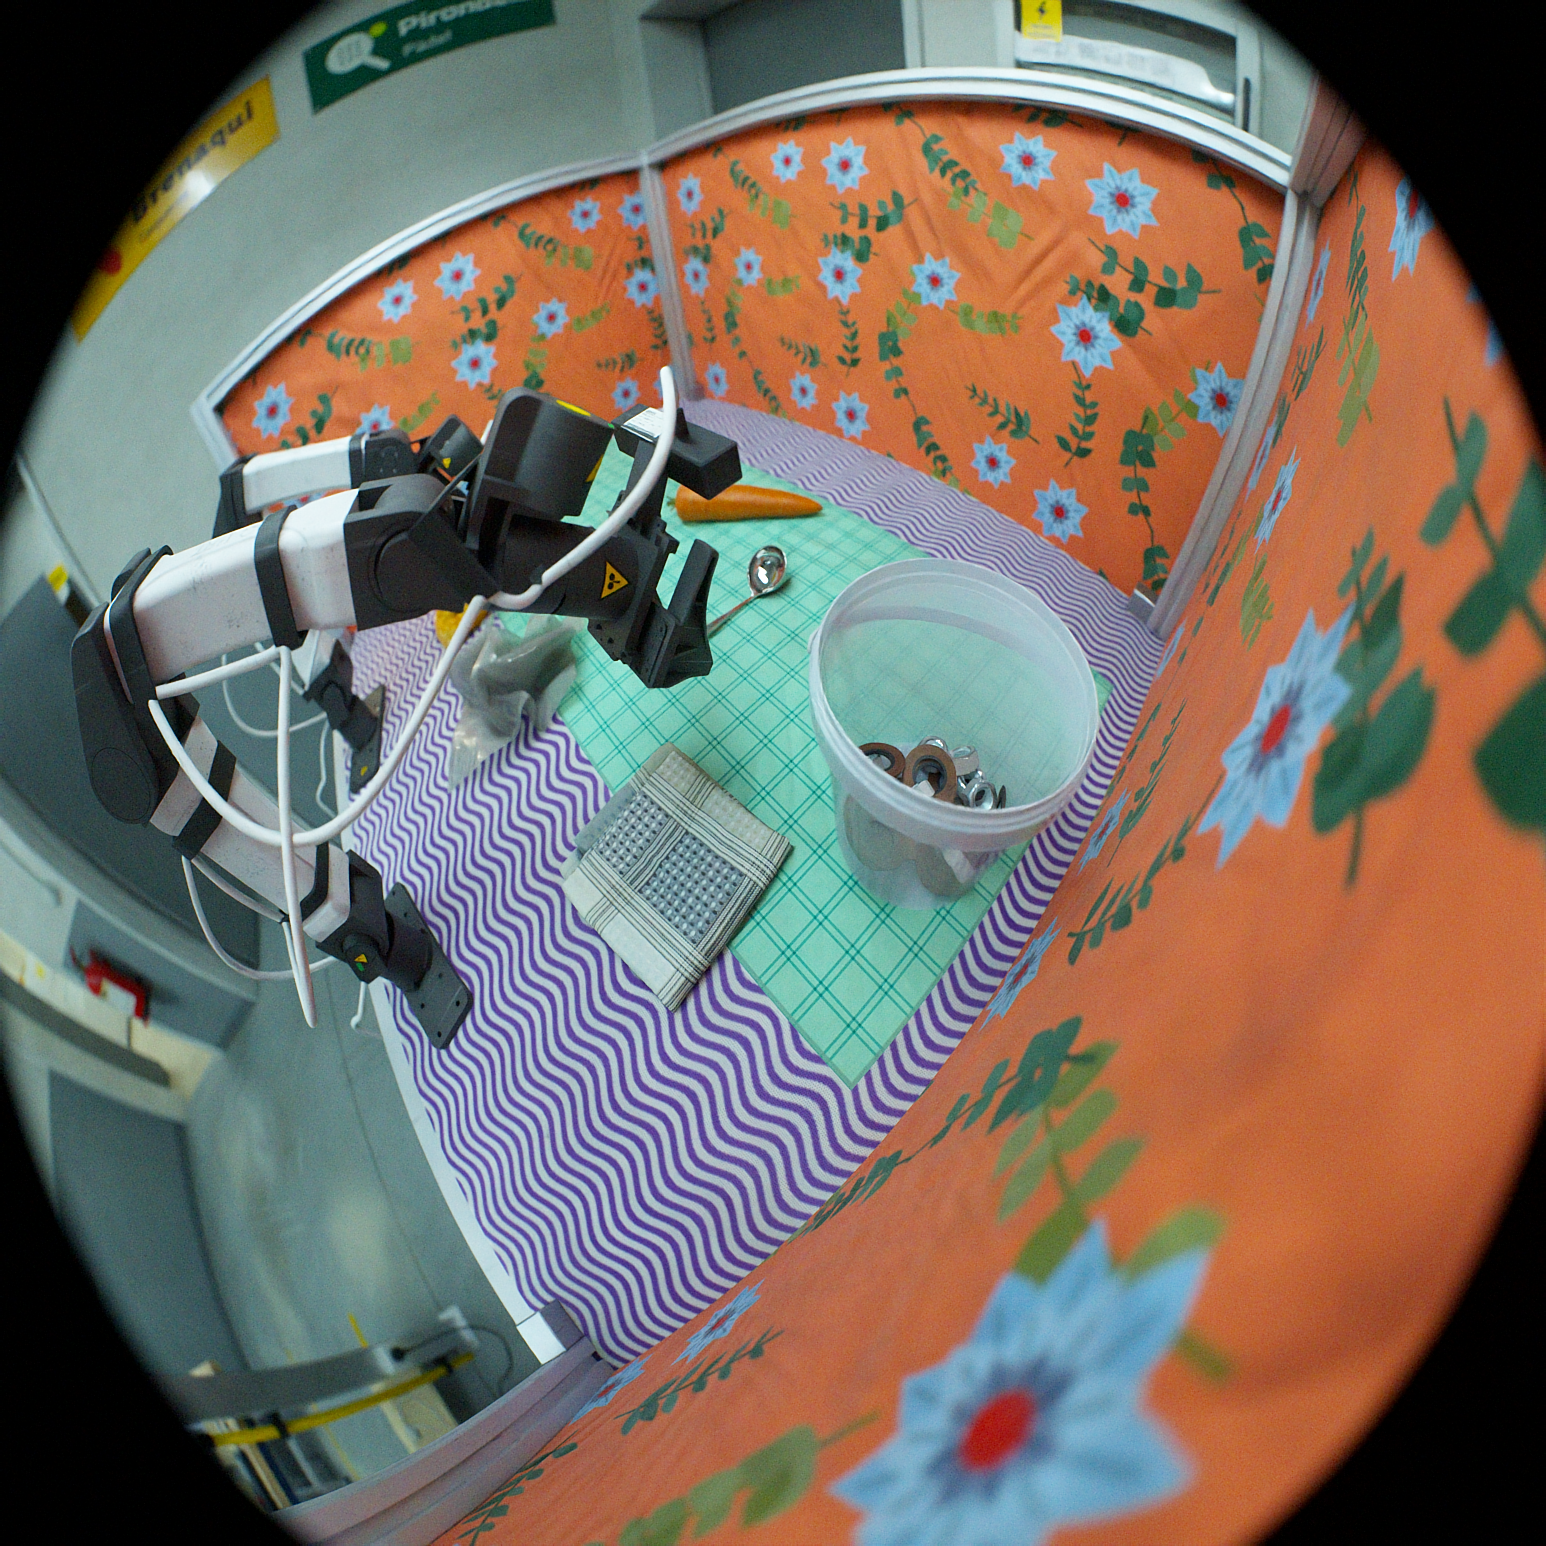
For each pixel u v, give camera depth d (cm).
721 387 98.6
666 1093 34.7
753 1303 19.9
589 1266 27.1
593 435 20.9
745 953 39.9
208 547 9.9
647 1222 29.3
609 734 52.6
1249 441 27.5
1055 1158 10.0
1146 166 15.8
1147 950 13.4
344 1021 118.8
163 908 72.4
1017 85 16.3
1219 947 8.7
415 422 63.5
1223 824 12.1
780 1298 17.8
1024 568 61.3
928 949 38.6
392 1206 87.7
